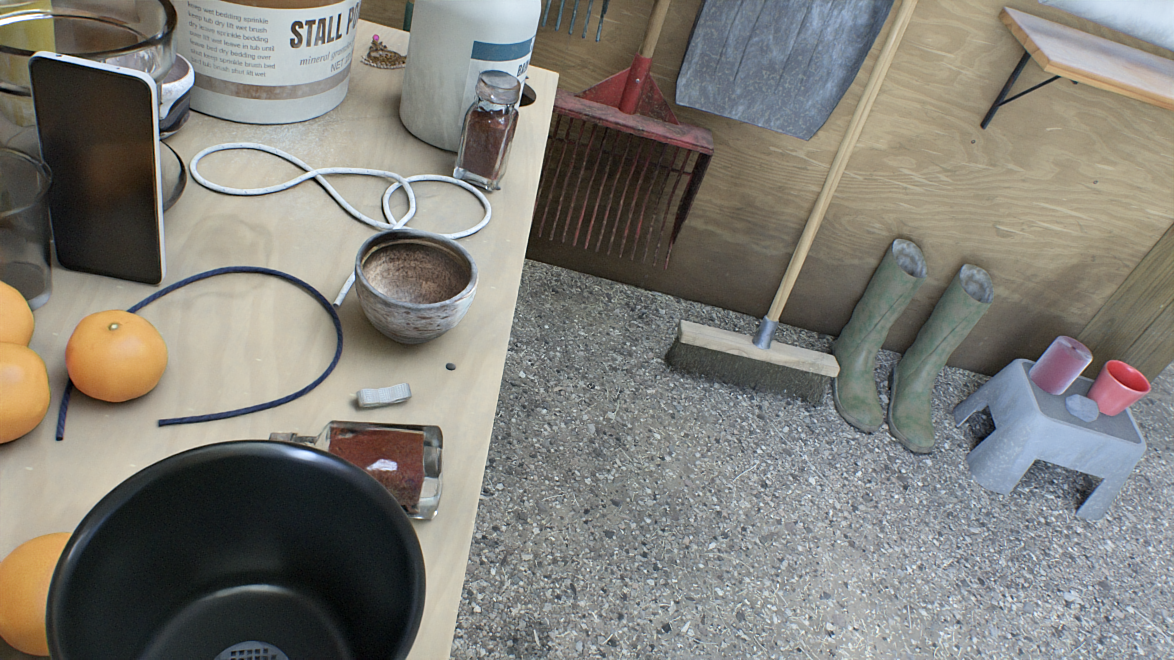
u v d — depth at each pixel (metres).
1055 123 1.863
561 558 1.579
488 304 0.715
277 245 0.702
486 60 0.807
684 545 1.672
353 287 0.688
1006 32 1.744
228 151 0.781
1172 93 1.551
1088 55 1.592
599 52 1.841
